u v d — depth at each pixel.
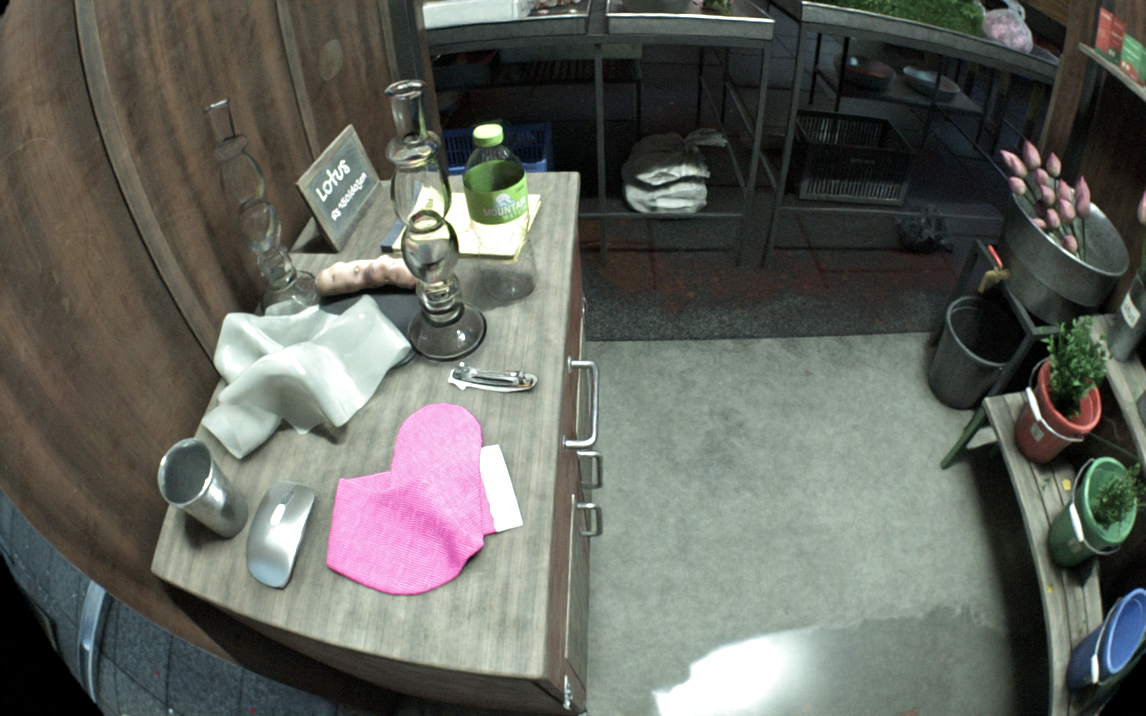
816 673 0.942
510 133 2.302
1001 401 1.122
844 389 1.566
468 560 0.407
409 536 0.412
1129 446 0.921
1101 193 1.121
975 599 0.989
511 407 0.527
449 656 0.341
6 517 0.805
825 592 1.101
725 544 1.231
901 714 0.797
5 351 0.204
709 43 1.451
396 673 0.515
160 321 0.459
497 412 0.523
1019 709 0.659
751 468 1.391
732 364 1.664
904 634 0.971
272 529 0.389
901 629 0.983
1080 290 0.981
